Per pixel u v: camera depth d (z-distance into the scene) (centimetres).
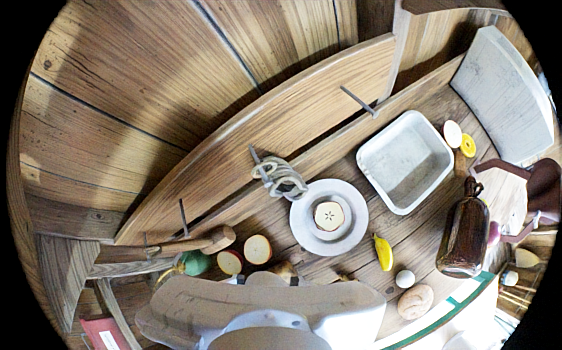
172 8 7.1
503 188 22.6
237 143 16.8
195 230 33.9
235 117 14.7
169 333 6.1
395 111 32.4
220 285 13.2
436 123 35.8
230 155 18.0
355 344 7.6
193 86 15.7
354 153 42.0
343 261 37.0
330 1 12.3
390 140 39.2
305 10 12.8
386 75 18.0
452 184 31.5
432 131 31.4
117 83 9.4
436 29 19.3
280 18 13.0
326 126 23.2
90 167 13.2
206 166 17.3
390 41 12.3
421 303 23.9
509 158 19.3
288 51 17.6
